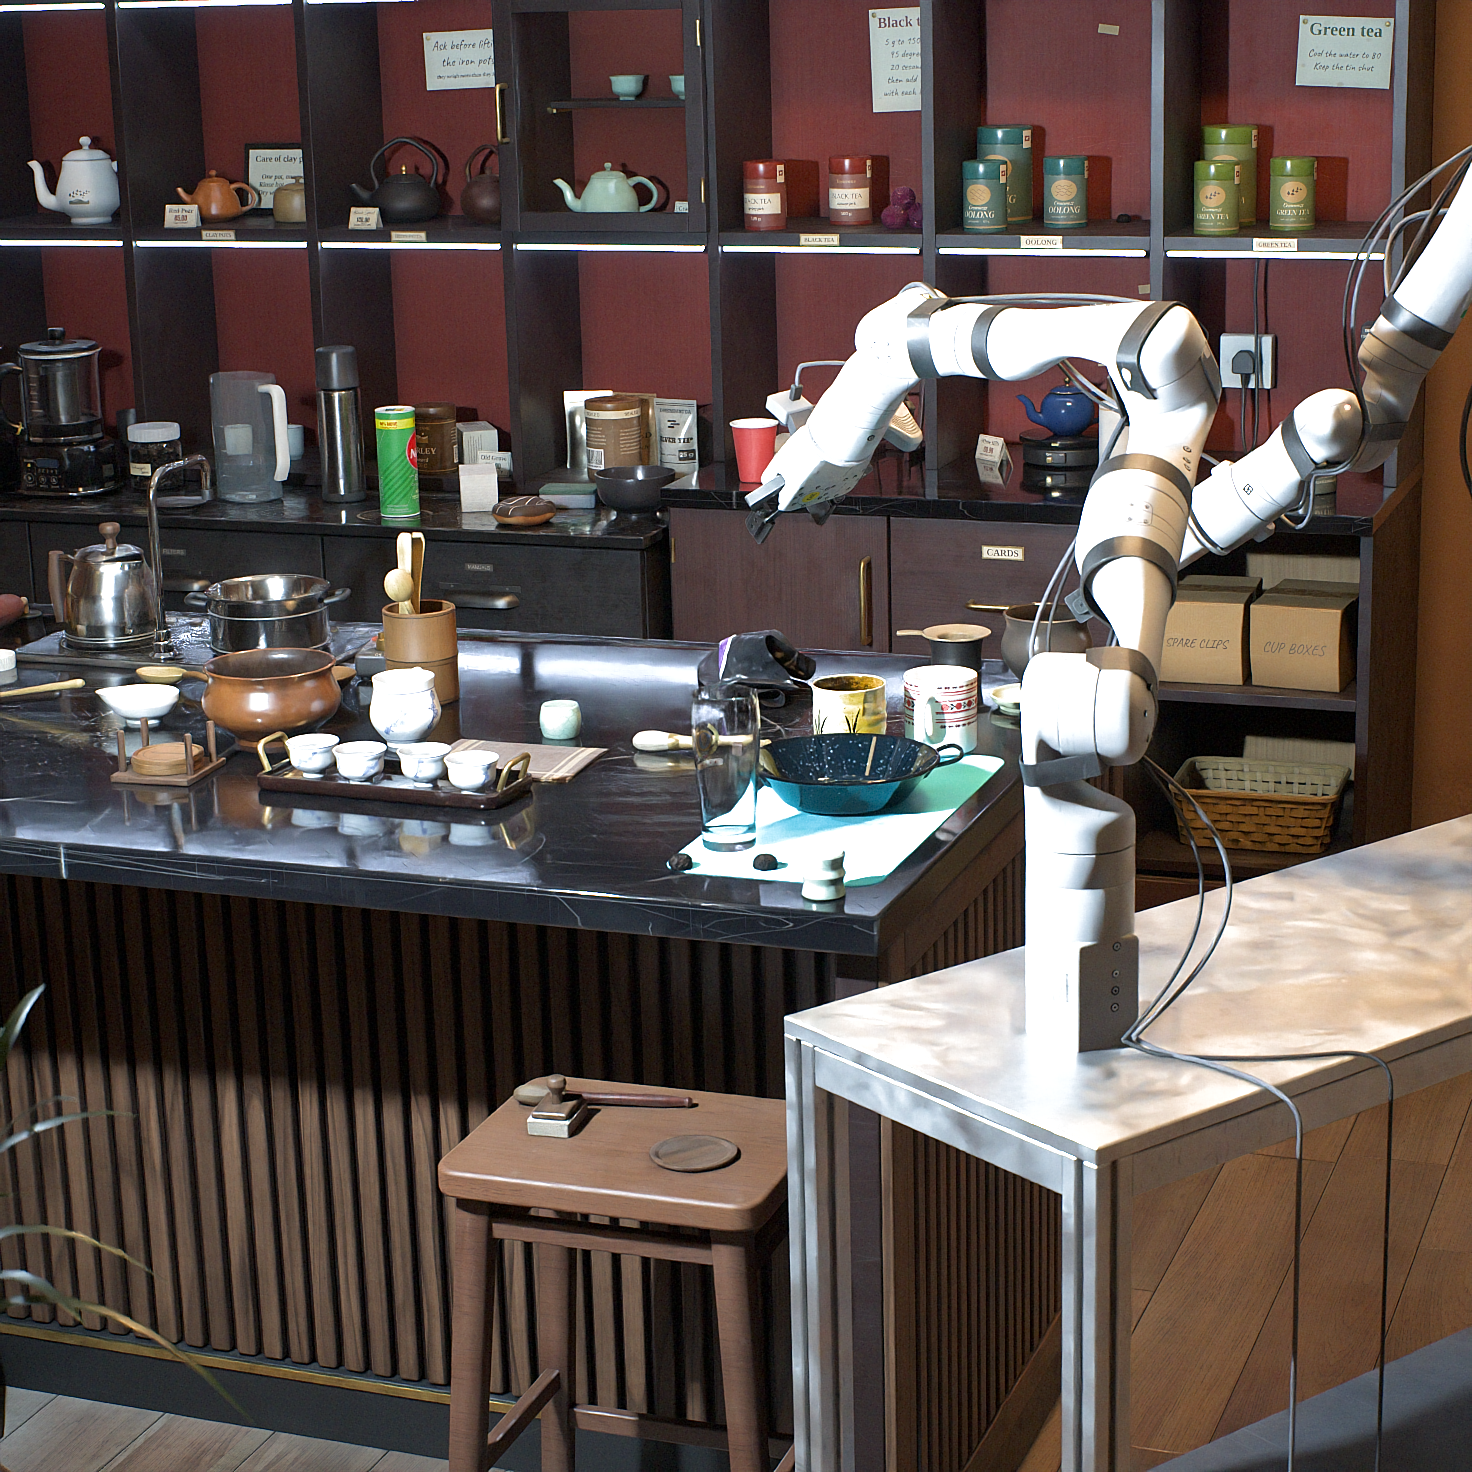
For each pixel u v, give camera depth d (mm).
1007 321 2865
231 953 3483
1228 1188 4227
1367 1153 4331
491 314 5486
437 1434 3526
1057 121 5033
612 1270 3394
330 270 5317
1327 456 2960
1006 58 5036
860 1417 2961
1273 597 4720
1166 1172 2404
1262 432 5044
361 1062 3438
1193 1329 3806
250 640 3770
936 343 2918
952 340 2905
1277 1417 3051
